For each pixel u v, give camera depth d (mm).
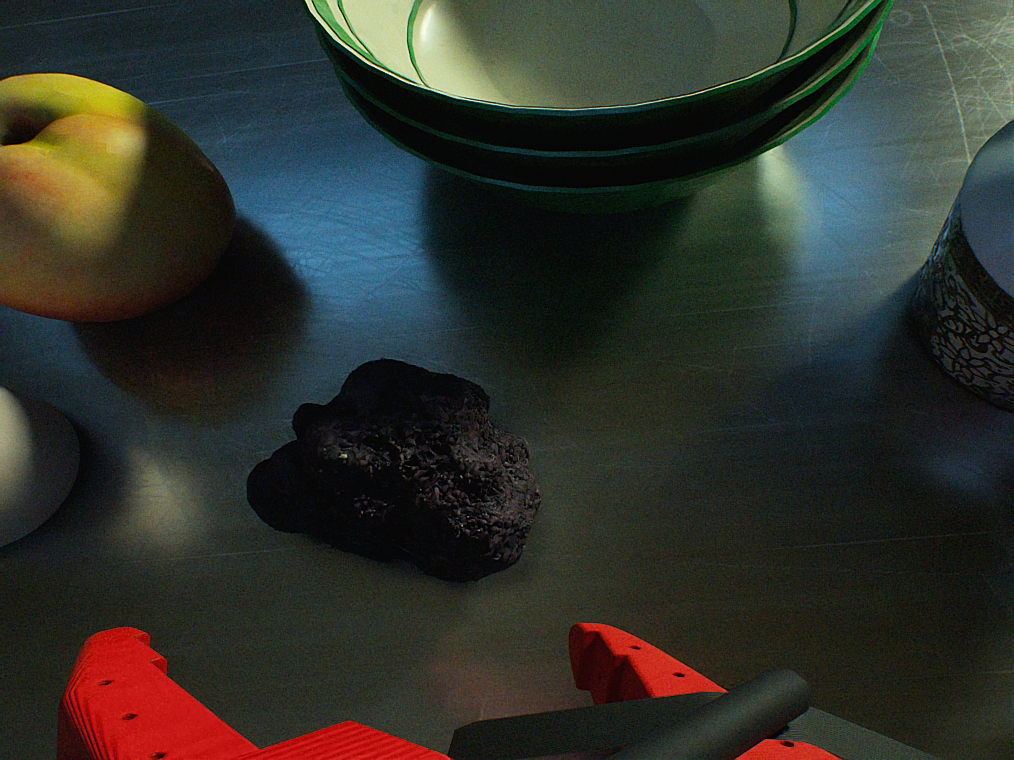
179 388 283
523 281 284
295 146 319
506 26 276
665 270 279
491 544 217
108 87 263
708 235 283
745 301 271
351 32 228
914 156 286
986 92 292
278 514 232
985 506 237
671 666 129
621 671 132
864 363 258
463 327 280
